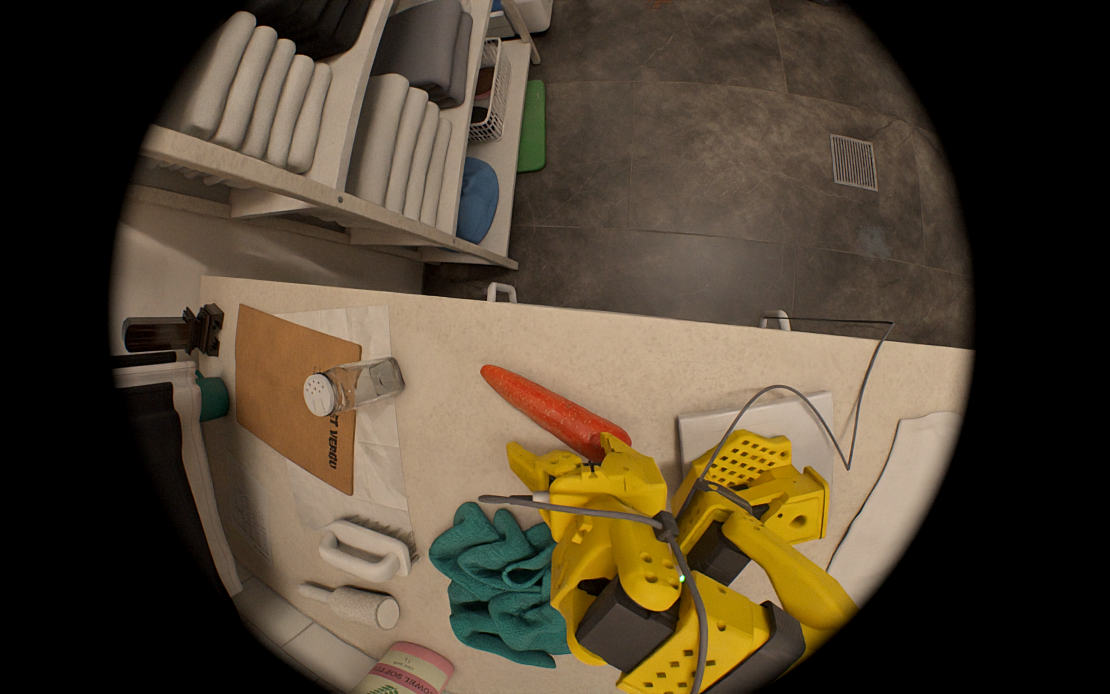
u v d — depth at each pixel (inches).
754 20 40.68
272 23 14.11
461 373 14.05
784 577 5.04
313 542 16.96
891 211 36.21
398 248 43.34
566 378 12.91
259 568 19.35
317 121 17.97
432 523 14.52
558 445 12.99
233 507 19.73
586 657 3.95
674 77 44.59
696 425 11.08
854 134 37.41
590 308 48.04
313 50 17.61
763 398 11.05
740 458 10.04
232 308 18.72
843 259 38.74
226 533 20.64
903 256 35.81
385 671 12.55
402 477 14.87
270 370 17.06
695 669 3.19
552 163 49.46
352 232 35.02
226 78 11.47
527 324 13.31
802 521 7.74
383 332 15.06
